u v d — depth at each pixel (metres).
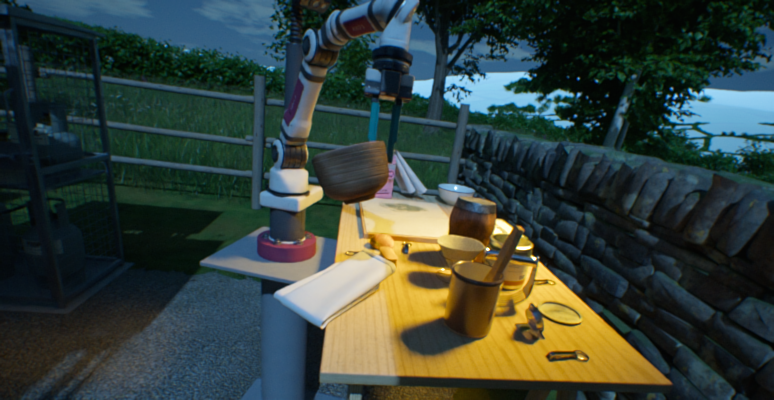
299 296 0.747
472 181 3.761
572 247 2.007
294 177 1.048
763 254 1.102
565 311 0.890
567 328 0.821
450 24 16.158
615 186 1.756
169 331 1.868
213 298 2.203
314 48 0.821
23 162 1.631
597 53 5.457
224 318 2.031
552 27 6.148
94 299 2.041
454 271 0.729
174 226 3.160
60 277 1.877
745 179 1.233
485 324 0.733
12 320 1.793
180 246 2.806
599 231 1.843
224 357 1.744
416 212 1.476
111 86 16.008
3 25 1.481
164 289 2.226
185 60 21.761
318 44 0.818
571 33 5.606
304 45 0.842
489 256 0.857
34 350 1.628
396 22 0.626
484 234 1.050
